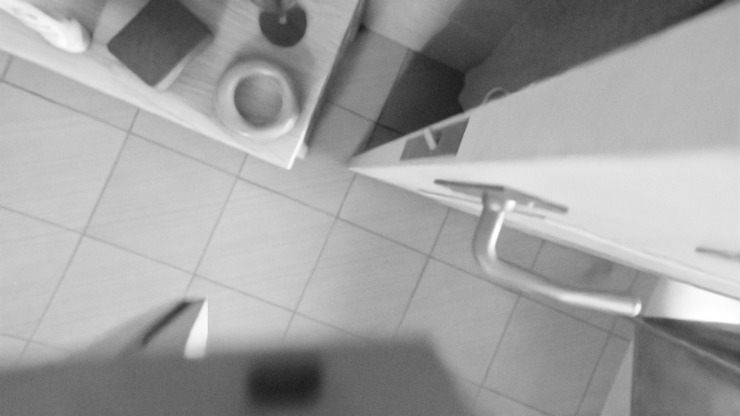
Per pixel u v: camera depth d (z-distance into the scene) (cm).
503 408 144.3
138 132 129.6
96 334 131.6
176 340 10.3
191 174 131.6
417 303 140.0
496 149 20.4
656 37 12.3
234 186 132.9
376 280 138.4
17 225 128.2
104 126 128.7
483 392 143.4
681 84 10.8
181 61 54.4
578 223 37.6
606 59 14.2
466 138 25.5
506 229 141.3
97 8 55.9
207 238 133.0
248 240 134.1
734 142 9.0
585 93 14.7
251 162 132.9
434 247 139.5
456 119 29.2
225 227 133.2
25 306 129.6
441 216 139.2
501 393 144.0
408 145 43.0
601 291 33.6
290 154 58.9
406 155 42.1
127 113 129.1
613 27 68.7
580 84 15.2
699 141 9.7
